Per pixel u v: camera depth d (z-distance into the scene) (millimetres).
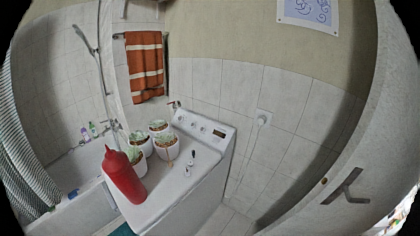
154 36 572
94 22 593
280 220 407
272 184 650
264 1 310
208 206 726
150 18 548
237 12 394
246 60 478
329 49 258
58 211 277
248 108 569
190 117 708
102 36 564
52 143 576
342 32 192
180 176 447
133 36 479
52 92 501
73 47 541
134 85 609
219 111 683
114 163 236
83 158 892
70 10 300
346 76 252
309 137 431
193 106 795
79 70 693
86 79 791
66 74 586
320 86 336
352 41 179
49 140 541
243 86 539
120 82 588
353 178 169
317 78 333
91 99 905
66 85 621
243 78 523
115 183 249
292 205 605
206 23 497
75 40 525
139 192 311
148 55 596
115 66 526
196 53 612
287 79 409
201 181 479
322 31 243
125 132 879
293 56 358
